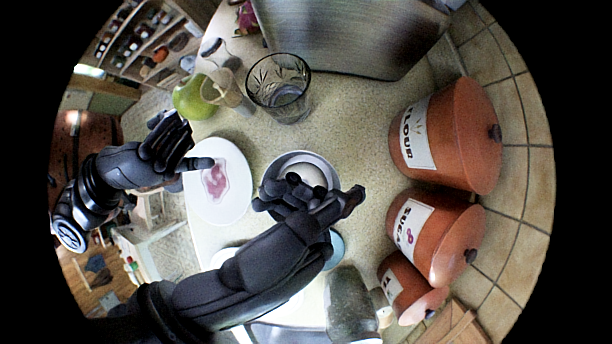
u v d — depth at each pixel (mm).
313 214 71
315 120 239
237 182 261
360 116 231
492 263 75
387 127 229
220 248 296
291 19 101
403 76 189
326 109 235
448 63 132
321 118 238
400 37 93
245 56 227
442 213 126
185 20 409
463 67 107
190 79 157
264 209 109
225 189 265
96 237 687
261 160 257
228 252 274
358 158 243
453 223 102
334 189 86
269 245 56
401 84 211
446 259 103
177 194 1316
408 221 179
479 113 66
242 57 228
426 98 129
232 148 240
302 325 317
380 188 246
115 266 1027
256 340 364
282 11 88
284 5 79
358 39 121
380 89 219
